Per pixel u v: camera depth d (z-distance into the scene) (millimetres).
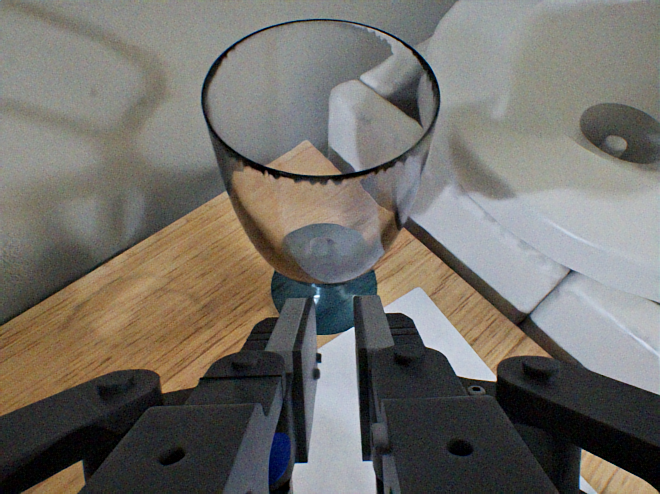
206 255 283
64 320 258
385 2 348
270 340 83
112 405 60
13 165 236
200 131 308
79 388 65
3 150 228
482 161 244
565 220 223
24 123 226
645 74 333
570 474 60
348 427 228
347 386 240
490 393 68
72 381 240
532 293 259
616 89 336
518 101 263
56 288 314
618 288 229
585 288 231
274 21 289
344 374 243
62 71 222
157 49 248
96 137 258
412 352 69
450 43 299
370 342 80
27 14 197
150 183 308
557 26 324
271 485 69
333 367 245
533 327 277
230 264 280
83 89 235
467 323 261
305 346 86
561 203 228
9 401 234
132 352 249
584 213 224
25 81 214
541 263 241
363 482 215
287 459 71
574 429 54
